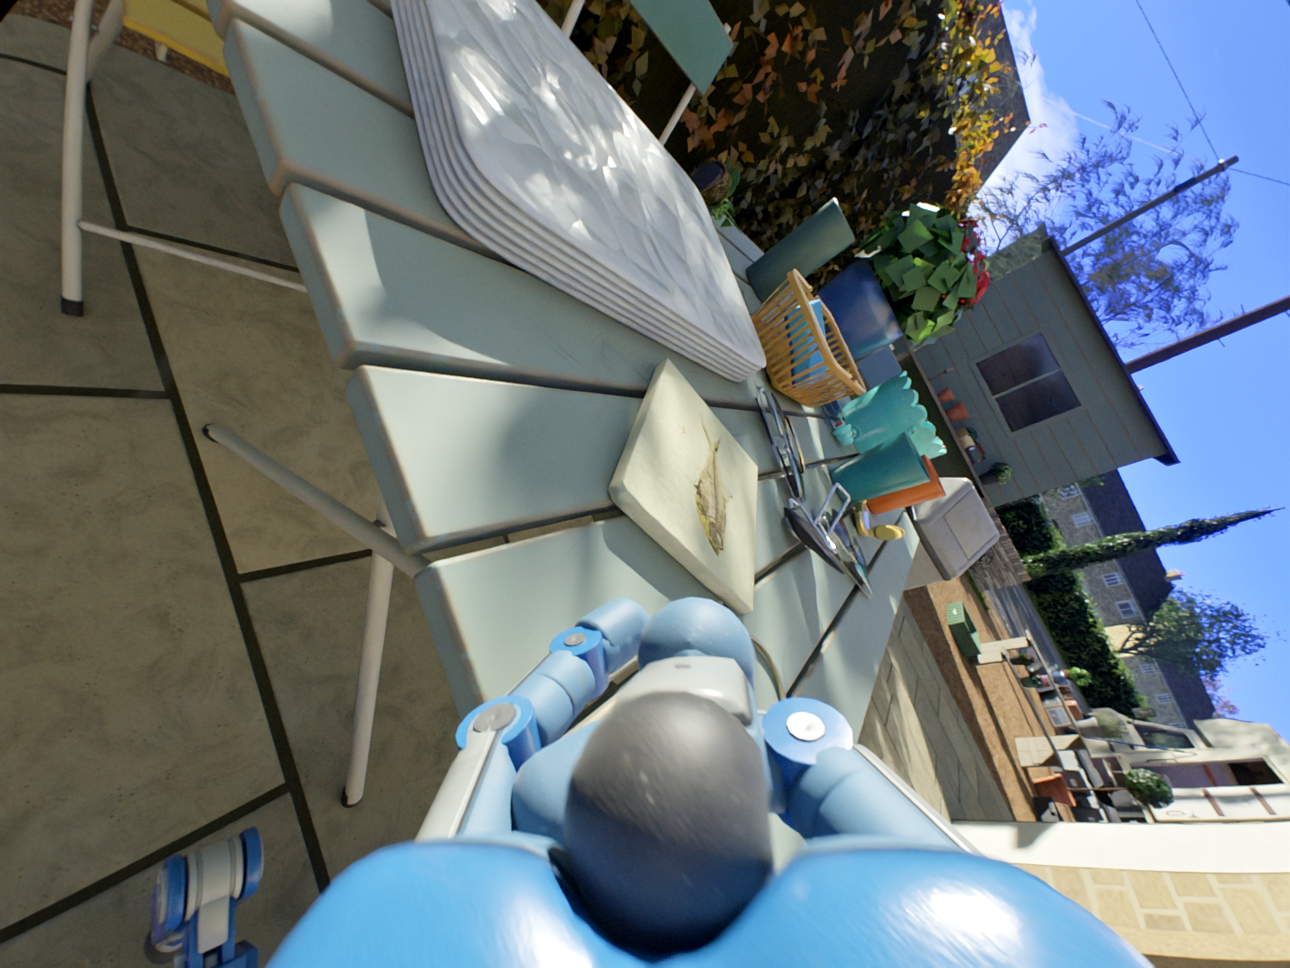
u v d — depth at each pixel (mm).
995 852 2321
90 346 645
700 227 467
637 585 229
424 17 232
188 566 634
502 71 258
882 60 2337
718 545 285
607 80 1833
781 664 313
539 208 231
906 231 726
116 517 601
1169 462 3403
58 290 641
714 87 1985
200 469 684
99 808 507
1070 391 4543
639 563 237
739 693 51
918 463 556
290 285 783
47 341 614
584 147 308
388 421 162
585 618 143
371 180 200
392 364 181
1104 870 2035
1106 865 2050
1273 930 1573
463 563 162
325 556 759
